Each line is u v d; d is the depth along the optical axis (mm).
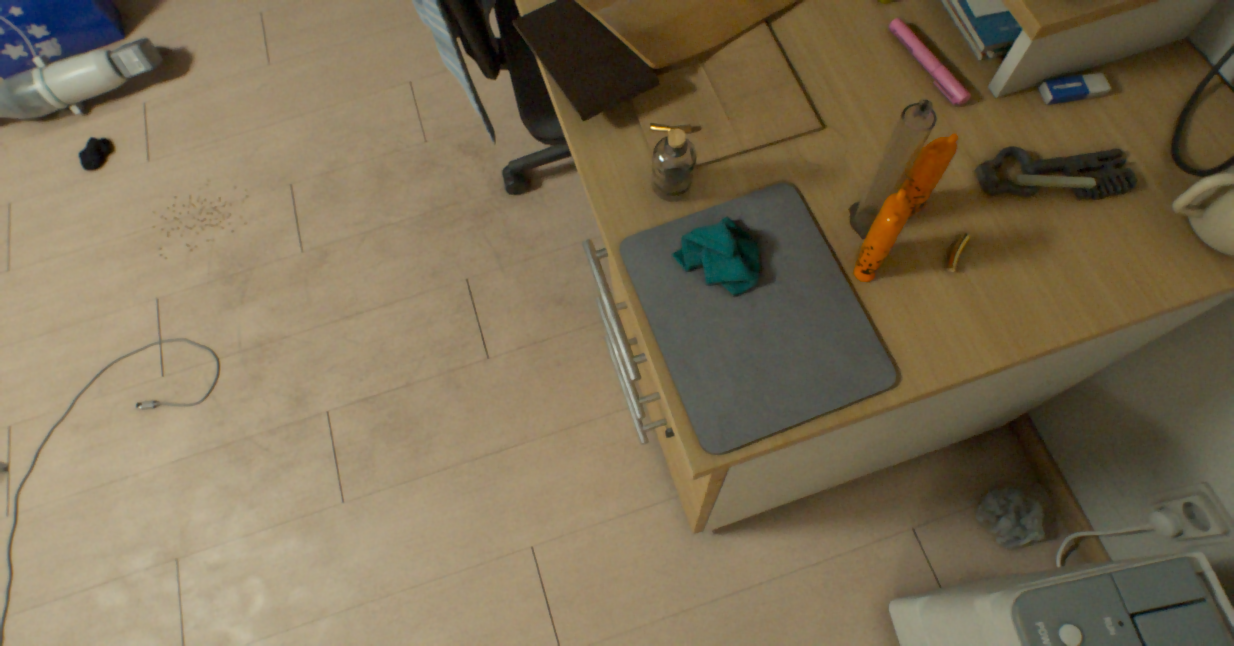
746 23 781
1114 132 711
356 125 1683
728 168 720
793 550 1262
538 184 1588
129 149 1697
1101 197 681
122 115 1739
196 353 1479
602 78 737
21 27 1698
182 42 1820
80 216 1630
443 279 1511
